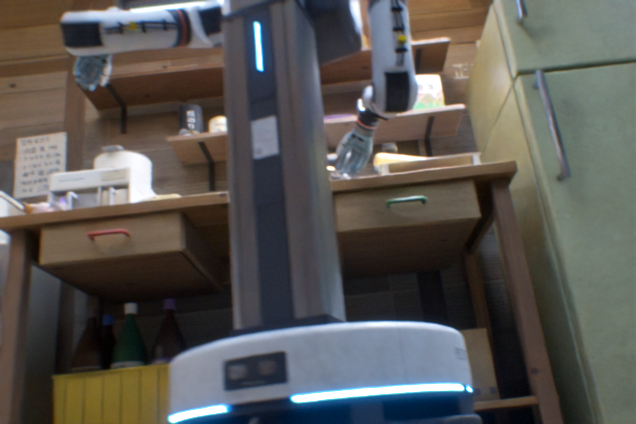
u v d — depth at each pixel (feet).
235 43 3.707
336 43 4.373
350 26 4.245
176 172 7.831
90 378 5.486
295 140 3.342
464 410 2.939
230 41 3.742
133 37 4.371
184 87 7.895
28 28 8.783
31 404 6.065
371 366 2.646
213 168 7.779
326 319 2.925
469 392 3.059
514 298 5.131
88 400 5.424
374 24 4.213
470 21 8.464
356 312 7.071
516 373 6.737
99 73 5.644
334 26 4.191
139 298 6.756
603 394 4.656
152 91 7.908
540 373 4.846
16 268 5.372
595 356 4.760
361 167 5.592
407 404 2.956
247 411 2.616
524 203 5.914
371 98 4.536
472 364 5.342
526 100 5.618
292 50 3.530
